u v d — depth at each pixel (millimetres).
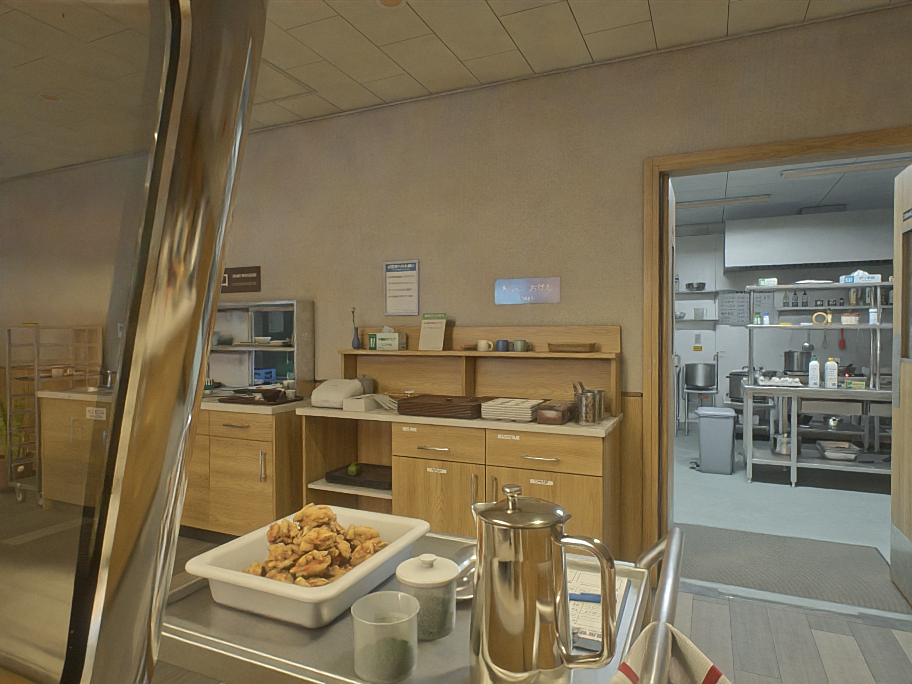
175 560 3108
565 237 2919
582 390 2615
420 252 3271
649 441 2754
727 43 2593
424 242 3259
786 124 2502
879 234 5548
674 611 664
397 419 2723
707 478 4813
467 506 2601
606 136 2825
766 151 2526
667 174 2766
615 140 2807
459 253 3169
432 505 2676
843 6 2348
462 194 3155
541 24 2480
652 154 2736
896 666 2111
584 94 2866
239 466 3184
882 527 3603
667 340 2769
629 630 732
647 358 2751
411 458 2719
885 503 4104
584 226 2878
